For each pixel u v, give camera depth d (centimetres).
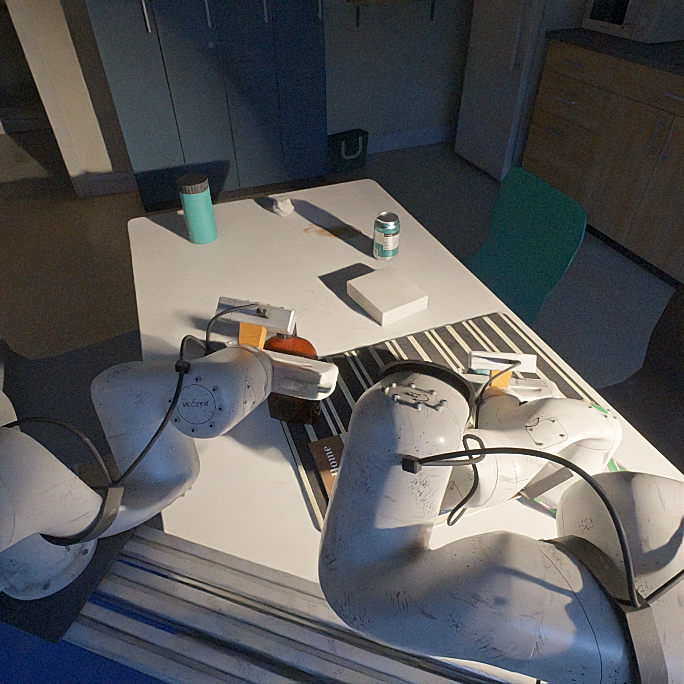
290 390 60.2
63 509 37.4
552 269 151.8
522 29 282.1
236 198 330.0
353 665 58.8
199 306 117.7
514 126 310.2
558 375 98.3
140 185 299.4
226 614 62.7
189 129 290.0
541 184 153.7
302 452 85.3
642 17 235.0
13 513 33.4
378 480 35.7
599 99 254.1
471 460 36.2
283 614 65.3
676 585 31.9
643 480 37.7
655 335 125.5
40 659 89.3
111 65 258.4
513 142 317.1
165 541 69.9
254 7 264.8
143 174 296.2
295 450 85.7
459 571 32.5
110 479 40.0
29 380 138.1
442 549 35.7
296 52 285.1
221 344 60.9
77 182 326.8
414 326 111.0
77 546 66.9
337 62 339.0
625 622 29.8
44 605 63.1
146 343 108.0
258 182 323.8
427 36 349.3
